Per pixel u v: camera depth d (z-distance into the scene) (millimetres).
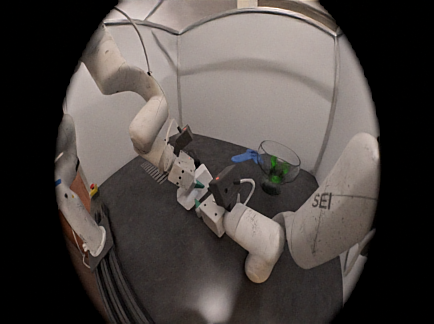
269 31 371
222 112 866
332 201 51
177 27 1040
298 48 326
